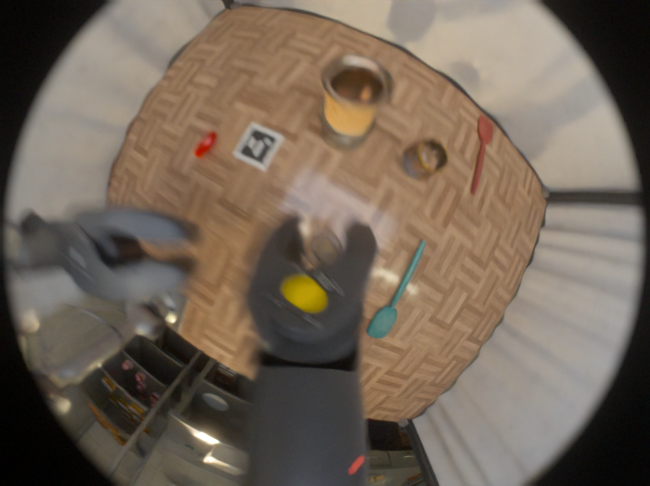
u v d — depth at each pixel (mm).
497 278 479
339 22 410
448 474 239
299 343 93
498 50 198
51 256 56
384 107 415
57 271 57
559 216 383
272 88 403
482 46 220
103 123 282
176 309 454
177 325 469
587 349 129
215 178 431
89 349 160
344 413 66
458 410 429
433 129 422
